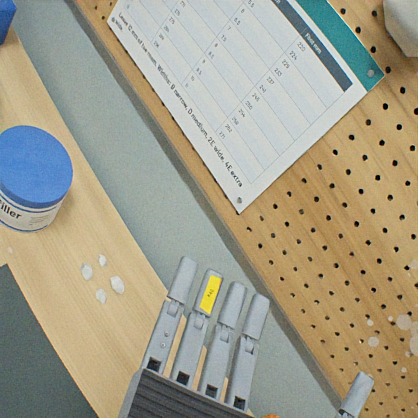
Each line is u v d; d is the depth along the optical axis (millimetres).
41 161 423
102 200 558
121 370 428
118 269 511
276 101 380
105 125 561
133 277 523
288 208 412
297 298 438
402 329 371
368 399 418
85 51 543
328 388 471
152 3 426
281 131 387
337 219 383
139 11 440
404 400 389
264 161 408
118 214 568
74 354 395
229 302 233
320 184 383
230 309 231
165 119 470
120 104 532
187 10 404
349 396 197
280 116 383
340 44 326
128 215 588
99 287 472
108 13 472
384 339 387
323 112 356
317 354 444
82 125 592
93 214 531
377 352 396
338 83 339
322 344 435
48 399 340
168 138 501
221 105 417
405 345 373
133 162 549
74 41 551
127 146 547
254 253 454
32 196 388
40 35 596
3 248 396
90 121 578
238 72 394
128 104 523
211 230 505
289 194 427
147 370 176
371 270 376
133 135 534
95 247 502
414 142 316
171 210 534
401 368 382
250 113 401
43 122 548
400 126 336
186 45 418
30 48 623
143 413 152
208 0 386
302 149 380
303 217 405
